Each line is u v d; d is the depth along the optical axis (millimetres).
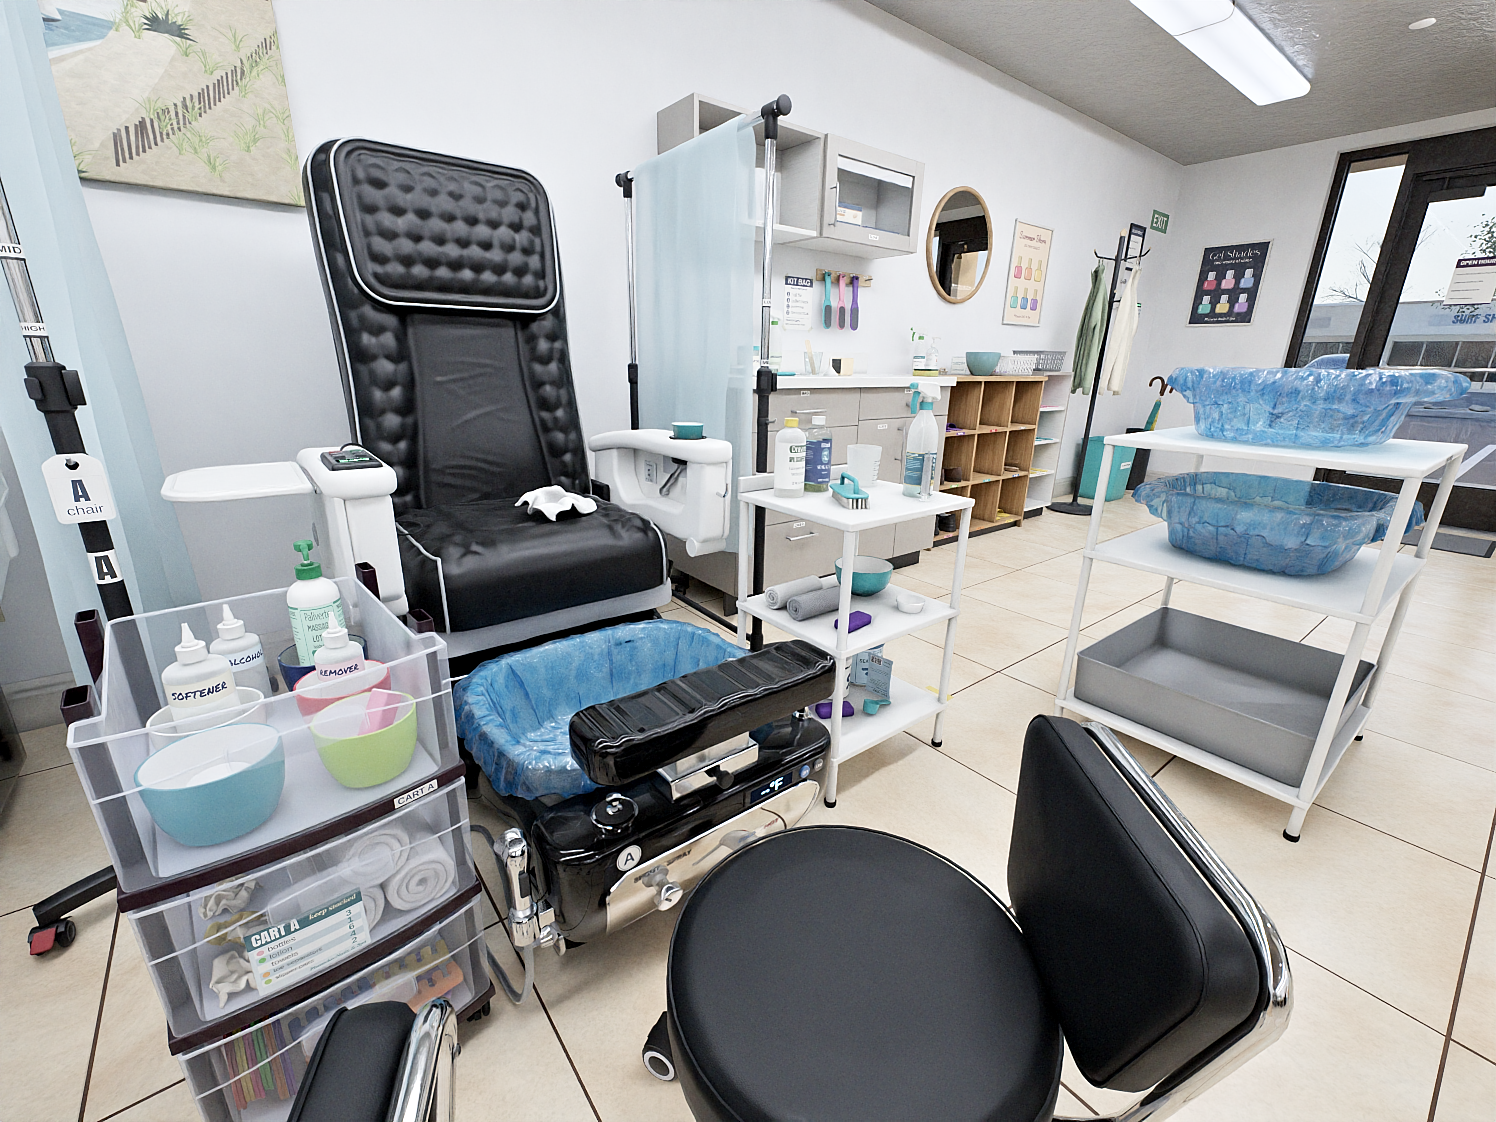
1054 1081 542
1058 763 649
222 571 1829
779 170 2618
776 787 1048
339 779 744
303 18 1644
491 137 1969
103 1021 946
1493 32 2830
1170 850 515
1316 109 3705
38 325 888
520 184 1595
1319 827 1399
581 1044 928
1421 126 3850
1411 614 2641
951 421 3478
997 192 3529
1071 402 4640
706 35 2303
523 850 834
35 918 1114
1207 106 3694
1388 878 1263
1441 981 1051
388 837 777
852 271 3019
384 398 1482
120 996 983
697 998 594
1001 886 1224
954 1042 556
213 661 750
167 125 1520
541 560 1316
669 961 642
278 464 1297
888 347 3303
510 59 1948
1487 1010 1005
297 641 892
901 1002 589
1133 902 499
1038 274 3961
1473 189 3795
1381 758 1654
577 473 1784
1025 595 2767
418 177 1452
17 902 1145
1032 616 2538
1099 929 533
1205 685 1798
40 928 1039
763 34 2438
